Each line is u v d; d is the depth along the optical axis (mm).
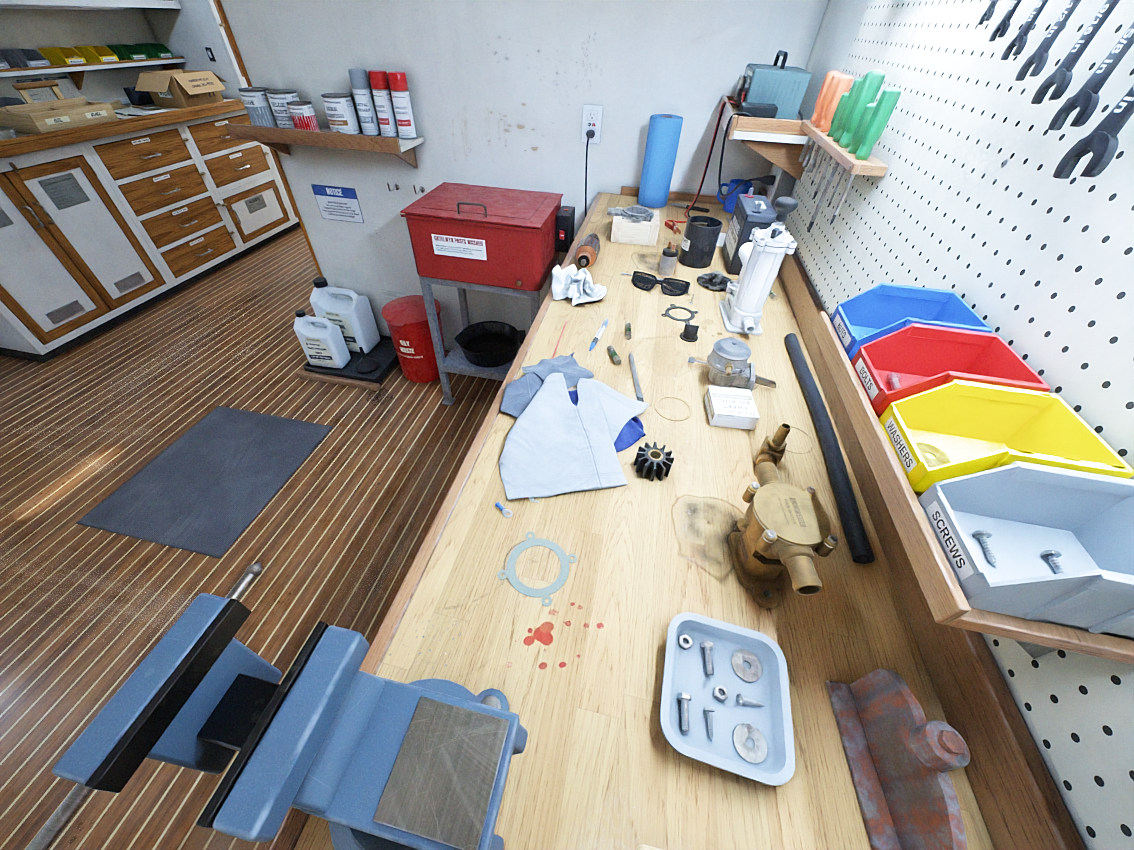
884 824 365
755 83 1160
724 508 606
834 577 535
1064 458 307
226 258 3050
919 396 386
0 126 2014
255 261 3173
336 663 302
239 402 2051
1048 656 340
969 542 292
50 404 2000
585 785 383
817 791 385
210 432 1898
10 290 2028
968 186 515
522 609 495
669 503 610
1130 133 347
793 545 443
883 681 398
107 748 264
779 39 1294
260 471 1749
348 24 1496
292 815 363
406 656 455
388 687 330
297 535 1547
